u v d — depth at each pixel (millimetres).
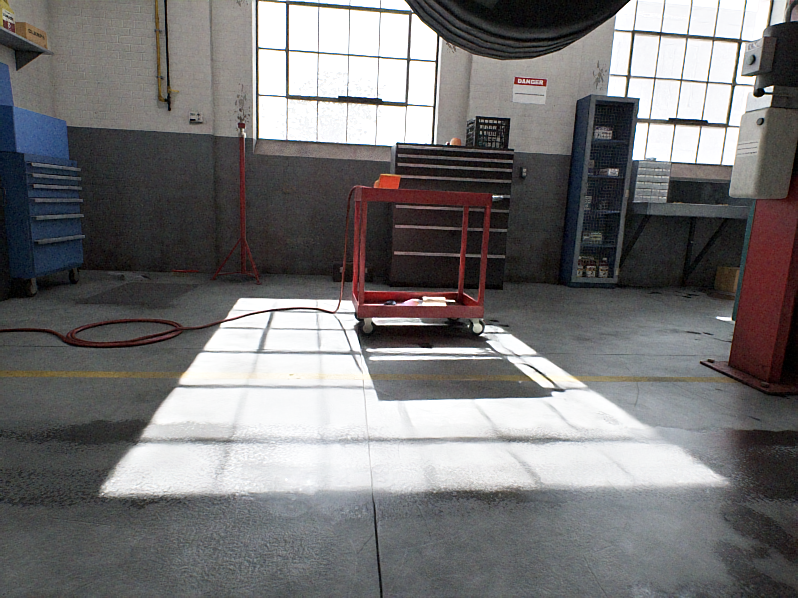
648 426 1902
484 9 1259
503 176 4688
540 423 1885
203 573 1064
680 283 5733
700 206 4905
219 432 1698
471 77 5012
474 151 4586
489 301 4275
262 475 1448
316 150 5163
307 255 5262
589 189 5412
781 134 2237
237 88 4901
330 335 2976
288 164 5077
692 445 1761
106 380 2116
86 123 4736
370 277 4988
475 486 1441
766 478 1559
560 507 1358
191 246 5034
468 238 4762
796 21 2157
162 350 2551
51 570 1053
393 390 2150
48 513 1237
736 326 2622
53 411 1801
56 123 3861
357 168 5151
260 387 2115
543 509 1346
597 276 5601
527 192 5268
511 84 5051
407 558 1137
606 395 2204
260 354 2558
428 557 1143
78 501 1289
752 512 1375
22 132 3462
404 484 1435
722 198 5578
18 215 3474
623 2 1313
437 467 1536
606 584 1085
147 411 1835
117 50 4649
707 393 2286
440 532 1232
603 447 1716
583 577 1102
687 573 1129
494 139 4831
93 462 1477
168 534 1180
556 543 1211
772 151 2247
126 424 1726
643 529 1280
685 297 4950
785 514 1373
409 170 4593
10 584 1011
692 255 5685
